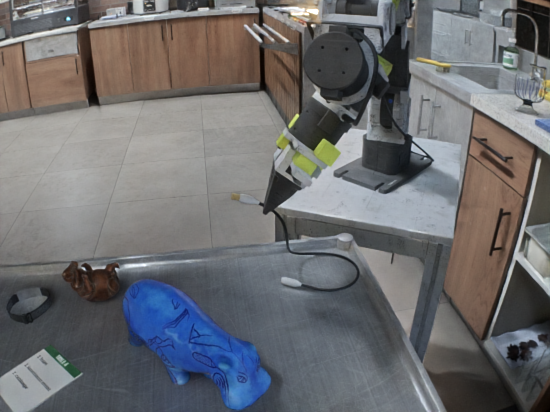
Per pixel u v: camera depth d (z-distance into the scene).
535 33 1.747
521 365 1.317
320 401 0.476
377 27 0.465
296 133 0.544
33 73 4.306
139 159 3.312
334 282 0.661
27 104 4.451
